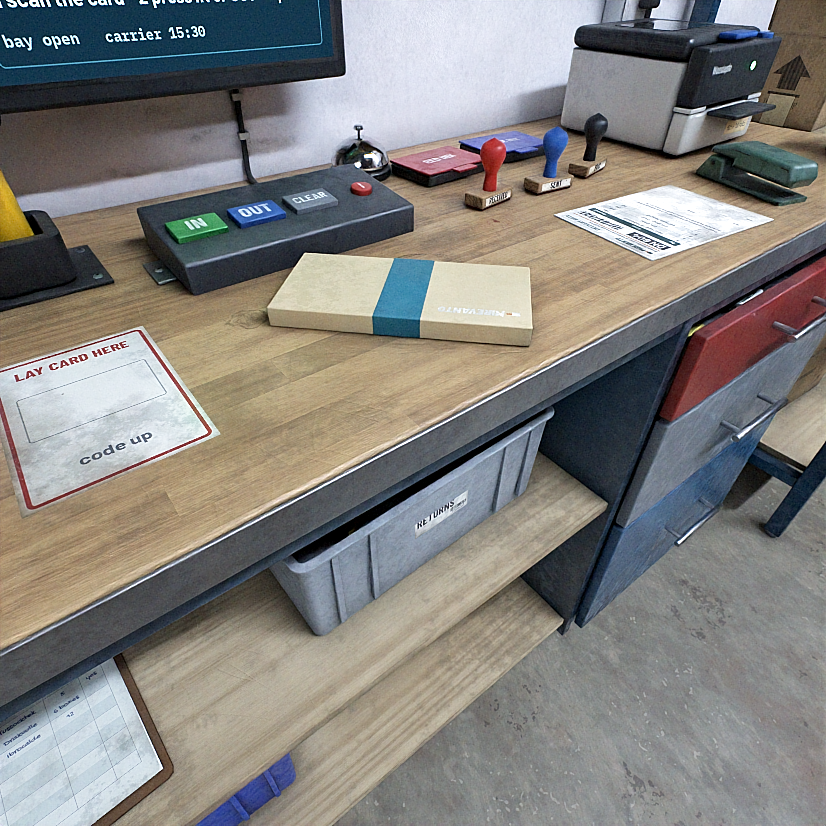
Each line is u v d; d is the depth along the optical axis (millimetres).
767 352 812
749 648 1182
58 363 412
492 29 865
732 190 716
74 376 399
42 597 264
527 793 977
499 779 993
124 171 658
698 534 1411
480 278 484
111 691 610
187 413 368
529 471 801
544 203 680
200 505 308
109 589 269
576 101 905
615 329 458
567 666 1149
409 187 725
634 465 775
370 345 434
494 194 658
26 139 588
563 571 998
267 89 707
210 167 715
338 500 340
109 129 628
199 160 702
